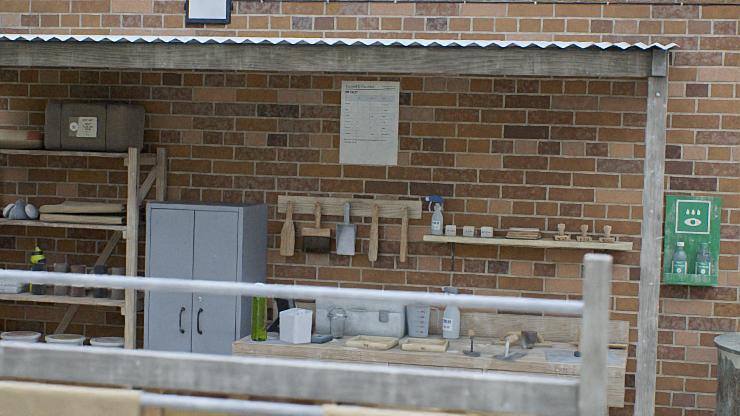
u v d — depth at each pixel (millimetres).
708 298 6338
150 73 6894
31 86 7041
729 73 6273
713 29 6280
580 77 6423
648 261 5140
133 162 6467
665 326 6387
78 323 7042
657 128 5111
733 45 6263
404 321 6483
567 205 6463
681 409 6388
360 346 6080
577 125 6436
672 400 6395
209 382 2752
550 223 6484
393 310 6401
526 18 6466
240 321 6403
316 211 6658
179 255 6454
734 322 6317
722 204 6306
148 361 2779
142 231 6691
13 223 6618
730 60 6269
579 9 6410
